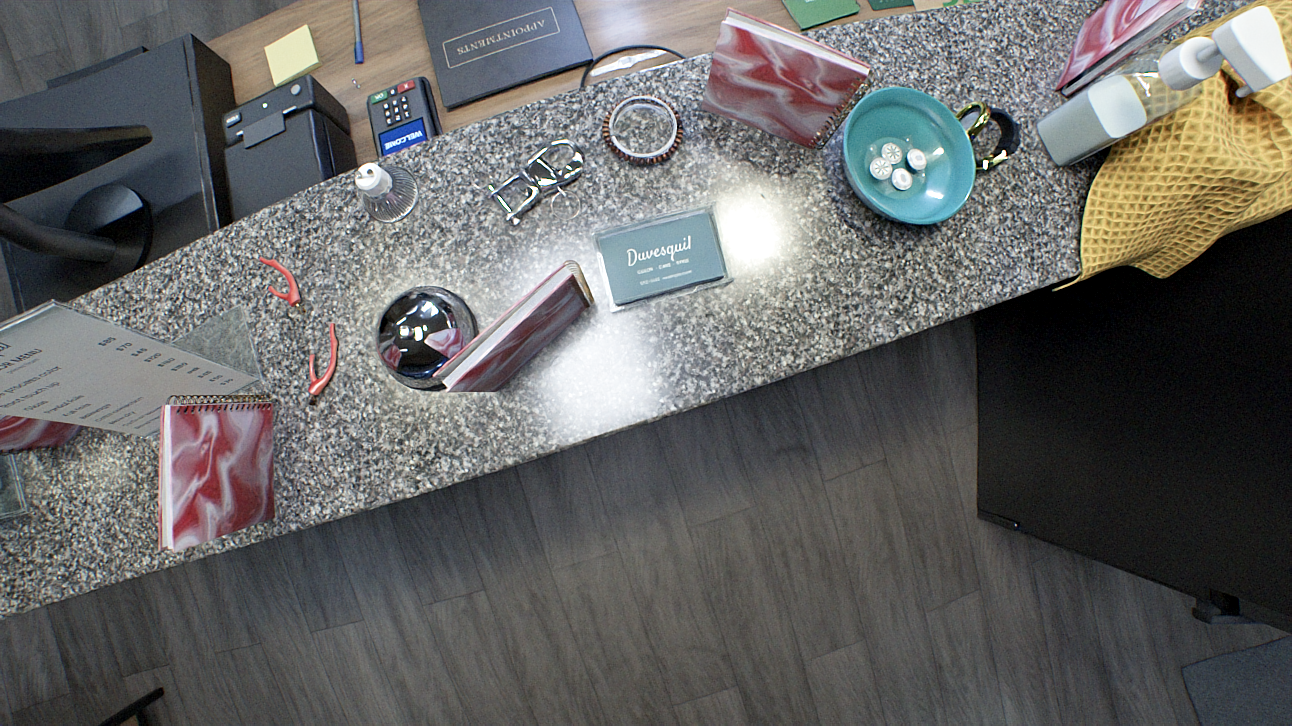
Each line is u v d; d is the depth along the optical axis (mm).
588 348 506
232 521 436
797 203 509
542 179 493
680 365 505
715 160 511
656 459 1548
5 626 1536
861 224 509
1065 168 510
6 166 471
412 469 503
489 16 793
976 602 1529
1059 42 515
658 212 510
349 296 508
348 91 811
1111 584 1528
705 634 1532
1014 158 511
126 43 1599
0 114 712
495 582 1539
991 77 514
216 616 1536
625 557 1540
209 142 717
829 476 1544
